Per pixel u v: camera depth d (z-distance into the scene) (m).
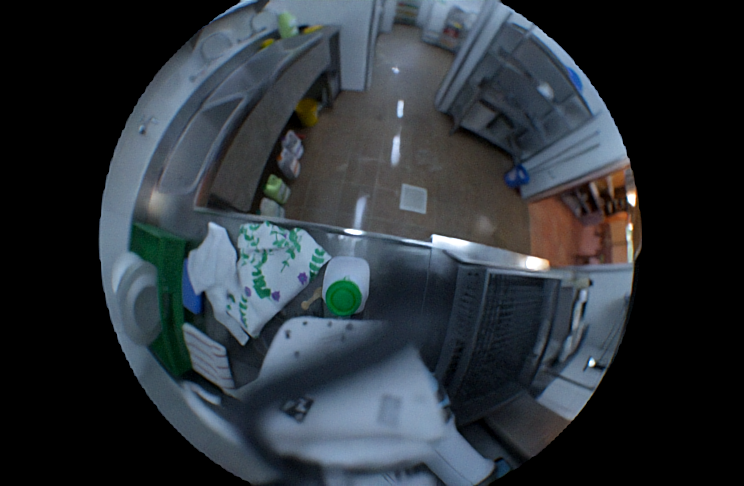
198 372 0.217
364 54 0.927
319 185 1.258
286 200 1.202
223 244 0.272
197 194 0.292
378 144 1.362
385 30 1.980
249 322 0.246
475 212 1.384
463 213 1.365
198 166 0.485
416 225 1.298
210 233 0.289
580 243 1.794
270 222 0.313
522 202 1.512
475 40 0.455
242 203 0.539
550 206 1.637
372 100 1.445
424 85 1.605
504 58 0.405
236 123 0.348
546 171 0.964
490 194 1.441
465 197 1.390
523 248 1.425
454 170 1.417
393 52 1.743
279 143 1.270
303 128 1.314
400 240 0.334
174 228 0.274
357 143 1.342
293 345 0.074
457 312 0.314
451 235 1.323
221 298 0.268
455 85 1.099
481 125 1.218
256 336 0.259
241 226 0.307
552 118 0.727
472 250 0.359
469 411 0.246
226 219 0.305
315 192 1.247
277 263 0.306
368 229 1.255
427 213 1.322
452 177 1.402
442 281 0.341
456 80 1.027
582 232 1.886
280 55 0.424
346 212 1.253
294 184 1.237
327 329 0.097
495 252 0.367
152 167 0.212
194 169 0.464
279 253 0.308
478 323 0.237
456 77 0.988
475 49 0.558
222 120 0.450
